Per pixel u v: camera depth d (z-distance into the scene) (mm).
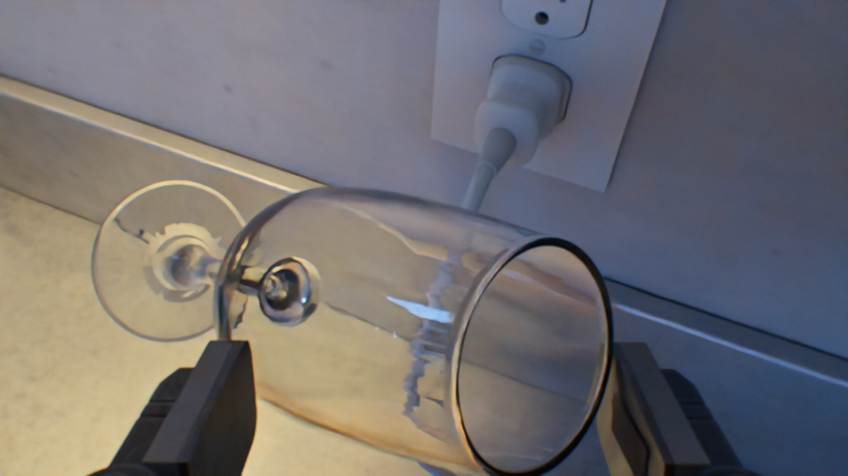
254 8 334
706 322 350
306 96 361
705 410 121
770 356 340
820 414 352
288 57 347
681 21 261
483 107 275
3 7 404
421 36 309
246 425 135
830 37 245
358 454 401
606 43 273
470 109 320
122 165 438
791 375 341
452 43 300
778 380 347
